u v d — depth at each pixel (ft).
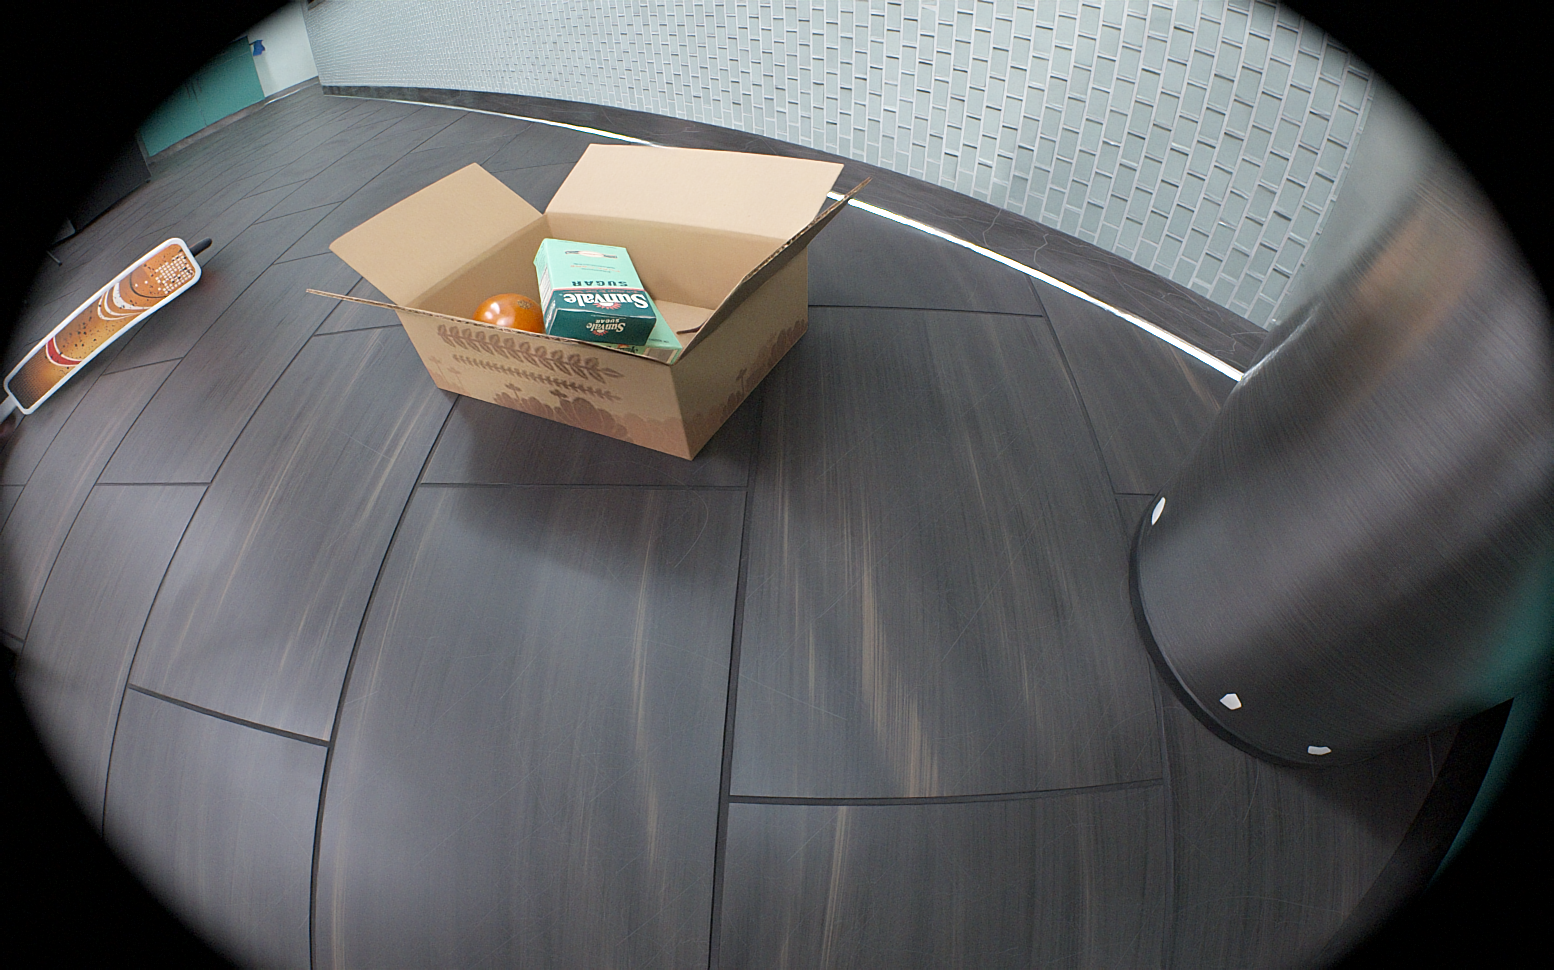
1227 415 1.341
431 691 1.572
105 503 2.005
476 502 1.961
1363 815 1.205
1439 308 0.595
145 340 2.849
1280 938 1.013
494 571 1.807
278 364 2.491
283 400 2.324
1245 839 1.238
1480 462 0.601
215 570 1.798
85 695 1.430
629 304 1.990
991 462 2.023
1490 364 0.533
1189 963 1.026
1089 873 1.243
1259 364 1.201
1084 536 1.847
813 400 2.197
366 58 5.997
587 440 2.108
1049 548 1.826
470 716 1.533
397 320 2.615
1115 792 1.374
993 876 1.263
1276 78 1.251
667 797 1.415
